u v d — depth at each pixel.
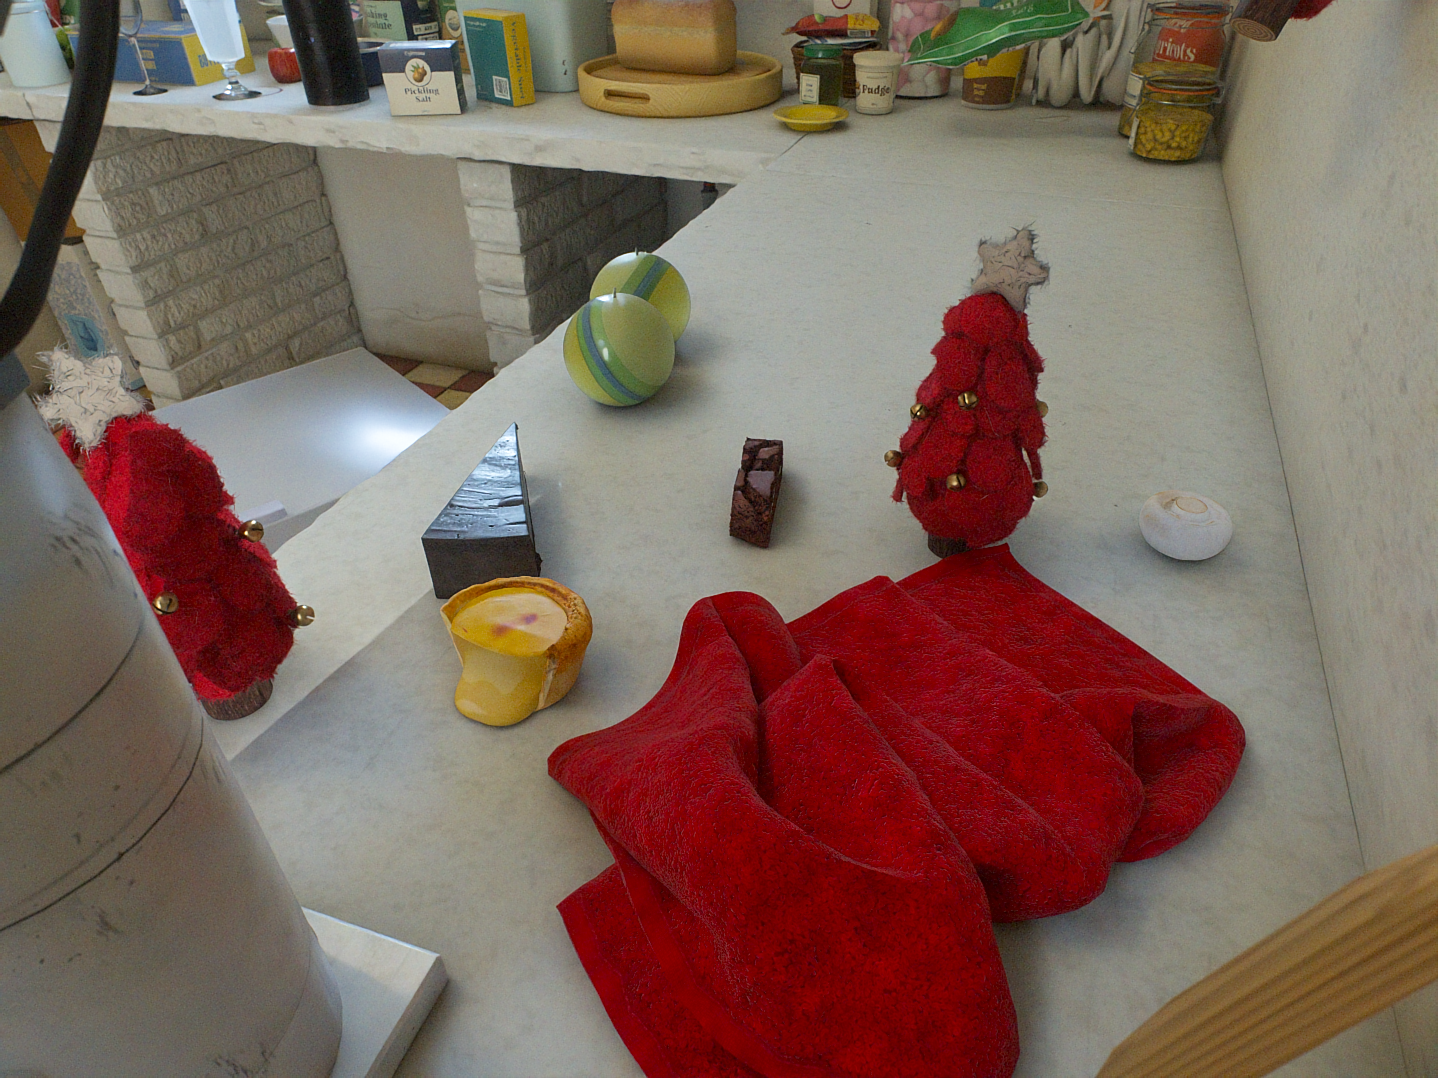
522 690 0.431
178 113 1.569
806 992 0.289
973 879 0.307
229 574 0.386
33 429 0.197
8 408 0.194
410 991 0.309
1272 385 0.669
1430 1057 0.290
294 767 0.407
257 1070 0.252
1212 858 0.364
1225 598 0.491
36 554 0.175
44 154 2.016
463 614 0.439
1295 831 0.374
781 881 0.298
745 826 0.308
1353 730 0.400
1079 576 0.507
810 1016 0.287
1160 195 1.067
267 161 2.133
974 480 0.461
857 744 0.348
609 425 0.651
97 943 0.197
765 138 1.309
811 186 1.116
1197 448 0.614
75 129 0.172
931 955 0.294
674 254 0.931
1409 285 0.447
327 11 1.425
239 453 1.210
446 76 1.430
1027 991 0.323
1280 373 0.654
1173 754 0.396
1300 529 0.533
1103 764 0.360
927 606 0.483
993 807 0.340
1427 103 0.476
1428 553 0.366
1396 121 0.519
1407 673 0.362
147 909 0.205
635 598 0.497
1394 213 0.490
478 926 0.345
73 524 0.185
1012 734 0.381
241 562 0.393
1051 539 0.534
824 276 0.876
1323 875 0.358
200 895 0.220
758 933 0.294
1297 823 0.377
